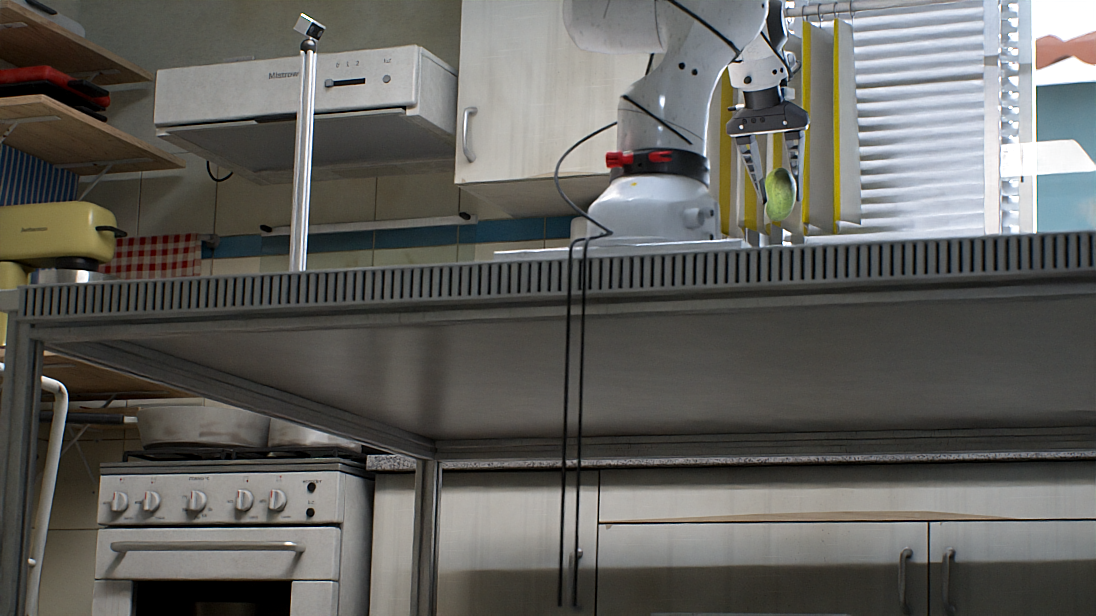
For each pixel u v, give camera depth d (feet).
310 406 12.133
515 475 14.009
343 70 15.214
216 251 17.103
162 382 10.934
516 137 15.193
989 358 10.236
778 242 15.718
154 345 10.615
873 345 10.011
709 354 10.369
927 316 9.322
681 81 9.309
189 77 15.668
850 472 13.217
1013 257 8.164
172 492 14.506
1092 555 12.616
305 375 11.337
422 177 16.552
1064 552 12.676
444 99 15.384
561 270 8.818
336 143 15.952
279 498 14.161
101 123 16.184
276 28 17.264
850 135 14.827
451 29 16.691
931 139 15.352
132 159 16.949
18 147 16.746
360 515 14.315
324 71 15.268
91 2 17.956
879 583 13.038
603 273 8.740
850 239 15.474
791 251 8.487
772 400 11.640
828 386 11.147
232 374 11.380
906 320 9.421
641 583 13.578
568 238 16.033
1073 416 11.841
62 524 17.190
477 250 16.280
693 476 13.574
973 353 10.125
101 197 17.580
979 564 12.842
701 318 9.523
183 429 14.682
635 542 13.638
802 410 11.941
